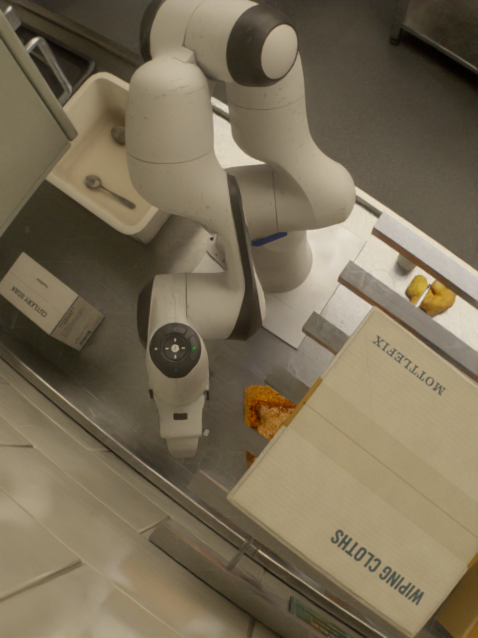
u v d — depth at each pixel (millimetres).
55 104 824
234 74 716
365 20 2456
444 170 2317
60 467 708
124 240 1402
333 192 977
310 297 1343
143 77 708
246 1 705
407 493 515
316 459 525
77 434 958
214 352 1346
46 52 794
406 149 2342
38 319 1187
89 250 1404
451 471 515
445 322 1322
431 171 2320
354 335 542
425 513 511
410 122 2360
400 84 2392
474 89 2370
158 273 1384
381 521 513
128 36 2519
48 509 542
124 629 410
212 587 674
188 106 720
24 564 397
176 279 938
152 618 467
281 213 991
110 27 2536
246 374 1333
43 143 857
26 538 442
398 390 530
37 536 462
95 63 1492
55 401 1046
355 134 2366
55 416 961
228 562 852
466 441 518
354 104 2388
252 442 691
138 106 721
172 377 869
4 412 747
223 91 2436
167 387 895
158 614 486
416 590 500
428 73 2394
